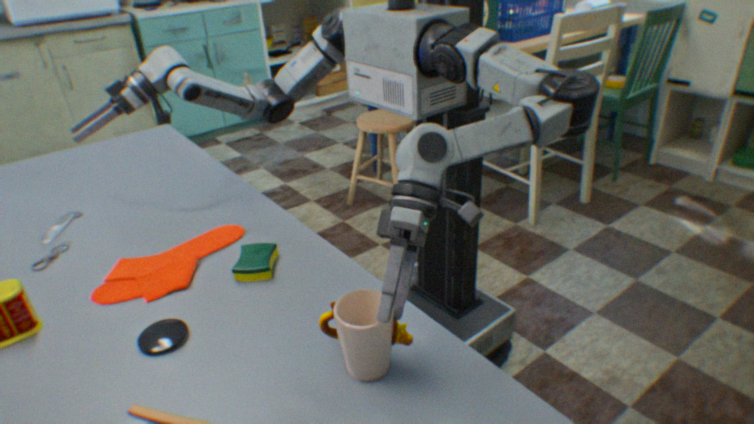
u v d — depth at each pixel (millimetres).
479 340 1467
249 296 882
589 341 1755
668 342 1731
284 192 2886
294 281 913
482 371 708
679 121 2967
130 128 3356
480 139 769
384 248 2330
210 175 1339
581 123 821
